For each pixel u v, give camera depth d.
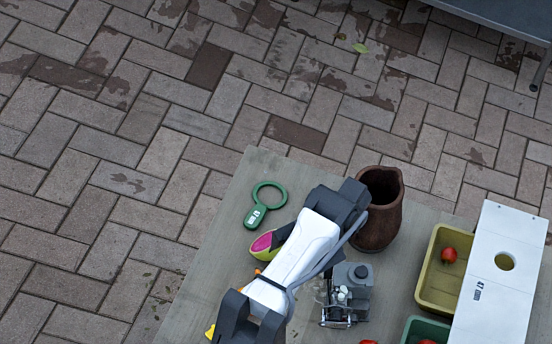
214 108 2.656
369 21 3.015
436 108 2.900
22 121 2.460
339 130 2.743
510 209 1.521
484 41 3.121
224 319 1.020
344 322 1.385
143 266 2.332
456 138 2.857
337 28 2.957
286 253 1.051
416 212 1.649
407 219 1.635
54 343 2.168
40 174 2.393
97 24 2.695
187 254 2.384
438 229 1.576
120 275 2.303
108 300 2.260
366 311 1.463
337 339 1.468
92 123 2.515
